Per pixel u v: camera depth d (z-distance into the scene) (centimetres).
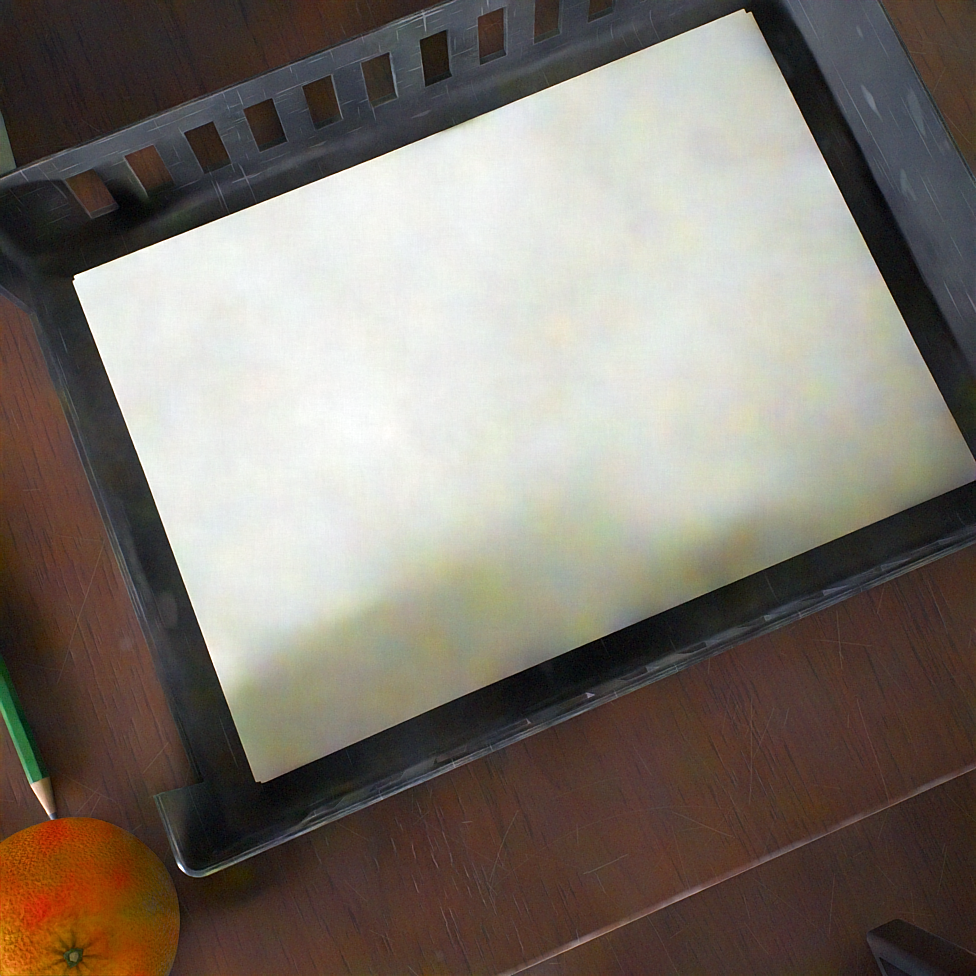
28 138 51.9
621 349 48.4
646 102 50.4
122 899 40.0
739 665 47.4
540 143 50.1
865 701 47.0
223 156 51.6
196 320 48.9
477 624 46.5
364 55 46.5
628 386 48.1
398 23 45.6
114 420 49.1
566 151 50.1
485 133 50.2
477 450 47.7
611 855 46.1
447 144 50.2
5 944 38.5
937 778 46.5
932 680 47.1
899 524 47.9
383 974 45.4
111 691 47.5
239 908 45.9
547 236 49.4
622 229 49.4
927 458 47.4
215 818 45.1
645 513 47.2
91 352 49.7
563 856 46.1
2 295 46.8
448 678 46.1
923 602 47.7
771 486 47.3
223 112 46.2
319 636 46.5
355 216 49.6
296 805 46.2
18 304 48.0
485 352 48.5
